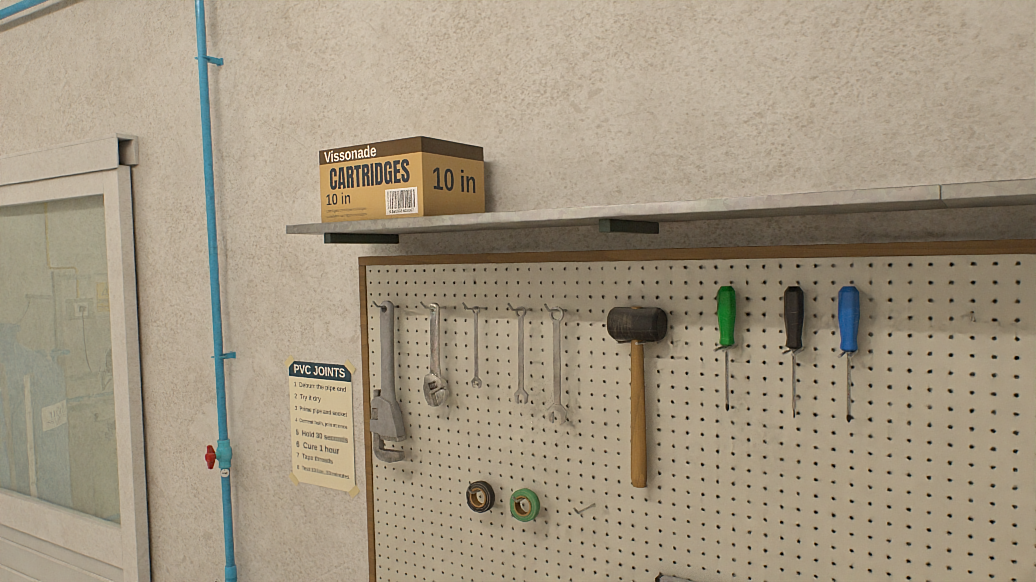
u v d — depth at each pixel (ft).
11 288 8.355
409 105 5.105
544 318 4.537
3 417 8.363
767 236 3.865
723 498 3.997
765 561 3.895
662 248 4.095
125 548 7.047
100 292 7.360
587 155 4.397
